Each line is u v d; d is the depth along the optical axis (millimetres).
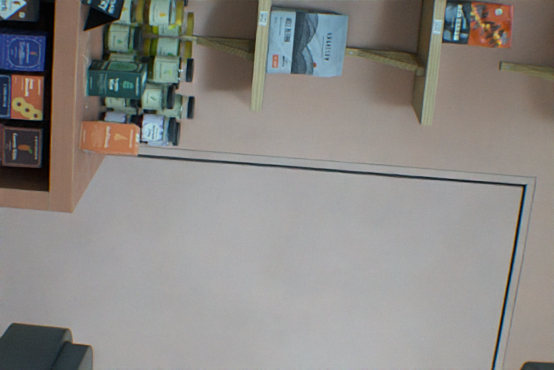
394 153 2838
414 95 2734
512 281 2949
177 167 2859
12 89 2222
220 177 2866
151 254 2937
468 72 2767
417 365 3033
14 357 85
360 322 2992
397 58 2736
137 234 2919
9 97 2231
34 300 2986
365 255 2930
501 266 2935
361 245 2921
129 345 3025
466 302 2970
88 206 2896
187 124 2821
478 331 2998
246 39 2736
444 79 2774
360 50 2732
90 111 2388
